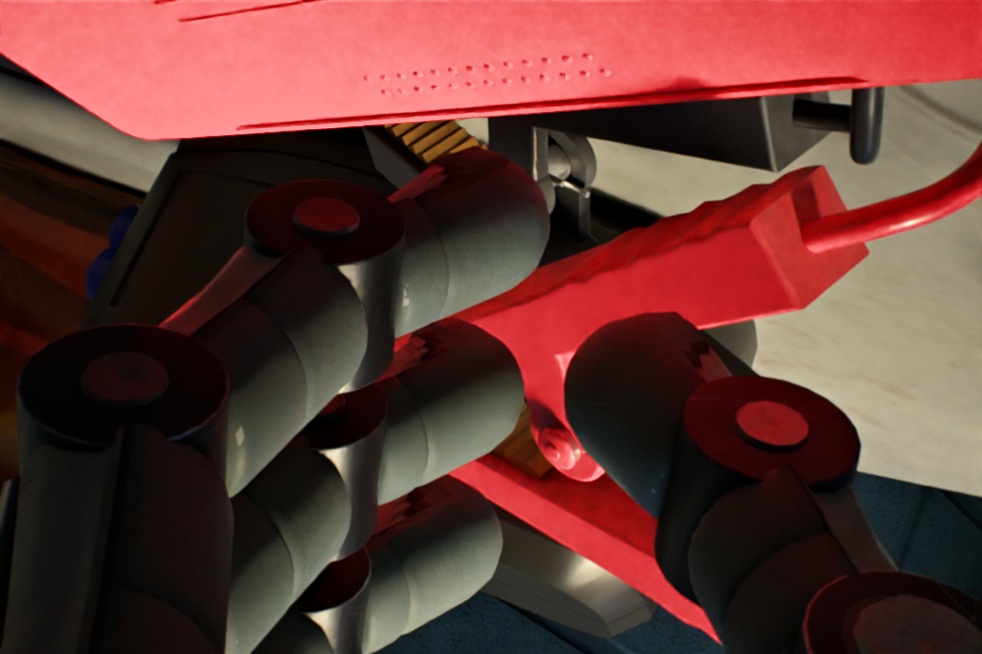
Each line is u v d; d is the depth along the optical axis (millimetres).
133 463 119
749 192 223
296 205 151
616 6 200
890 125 282
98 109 298
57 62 284
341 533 157
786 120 254
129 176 495
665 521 167
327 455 156
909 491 1192
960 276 324
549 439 257
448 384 167
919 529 1206
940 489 1226
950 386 379
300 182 155
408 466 164
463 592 182
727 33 196
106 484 119
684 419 162
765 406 164
